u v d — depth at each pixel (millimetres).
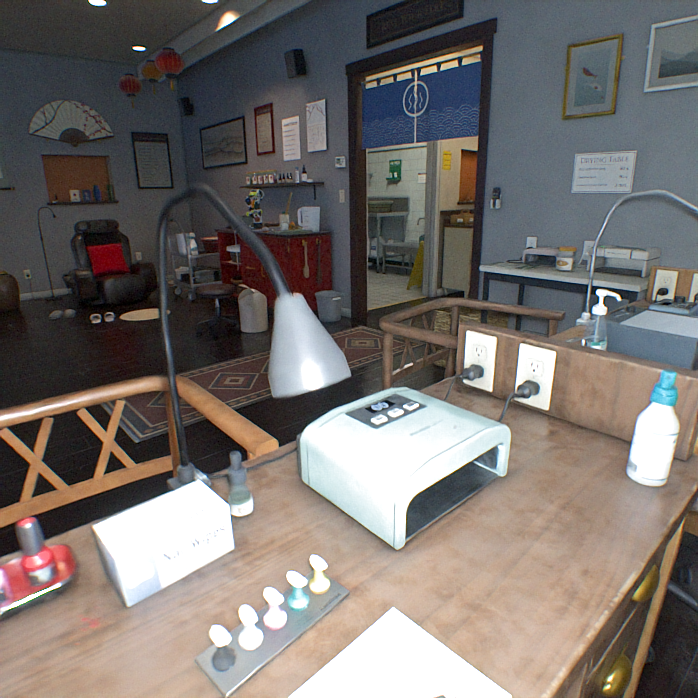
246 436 810
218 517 516
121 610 458
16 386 3037
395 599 470
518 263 2834
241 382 3047
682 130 2295
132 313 4948
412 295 5609
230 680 385
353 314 4570
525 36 2773
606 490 635
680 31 2195
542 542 543
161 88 6252
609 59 2460
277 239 4428
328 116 4244
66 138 5667
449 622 442
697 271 1596
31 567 467
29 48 5107
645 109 2396
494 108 3033
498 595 471
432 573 502
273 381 339
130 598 460
